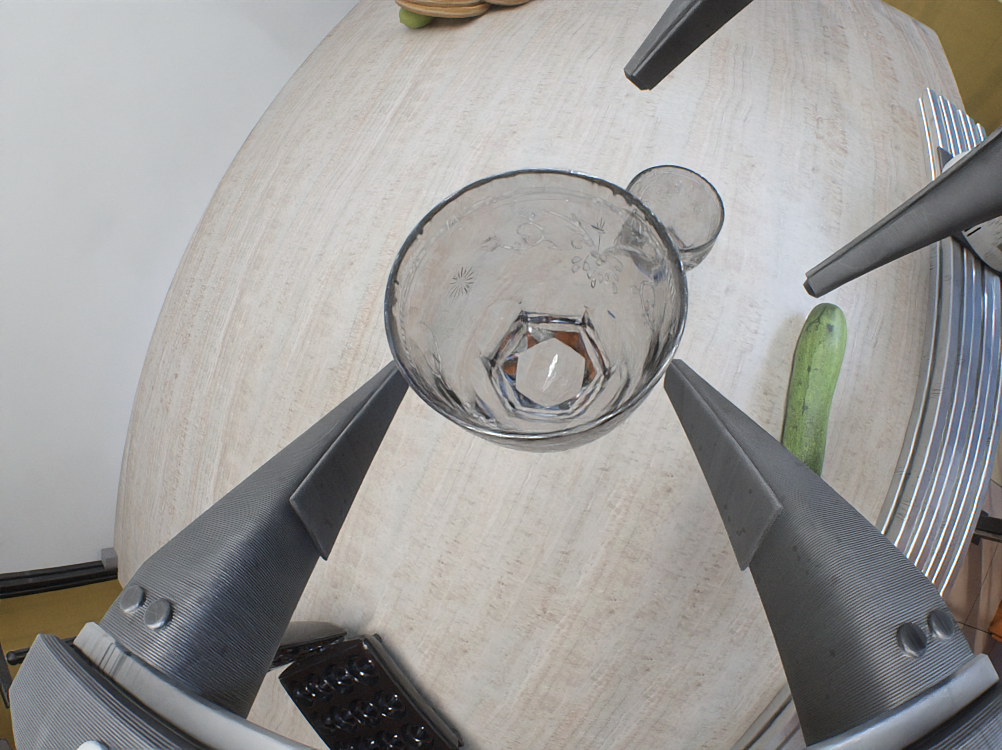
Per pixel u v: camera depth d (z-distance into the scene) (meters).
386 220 0.416
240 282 0.486
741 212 0.302
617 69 0.361
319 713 0.320
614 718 0.266
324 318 0.420
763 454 0.053
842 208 0.267
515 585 0.317
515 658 0.305
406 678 0.307
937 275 0.211
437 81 0.437
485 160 0.390
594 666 0.283
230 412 0.453
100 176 0.349
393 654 0.339
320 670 0.316
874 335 0.247
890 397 0.235
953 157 0.179
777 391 0.275
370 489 0.372
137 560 0.517
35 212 0.268
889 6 0.228
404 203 0.412
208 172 0.536
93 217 0.369
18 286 0.281
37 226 0.280
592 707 0.275
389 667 0.302
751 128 0.306
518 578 0.317
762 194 0.297
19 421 0.327
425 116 0.429
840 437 0.250
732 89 0.316
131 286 0.489
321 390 0.407
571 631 0.296
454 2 0.394
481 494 0.338
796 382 0.250
